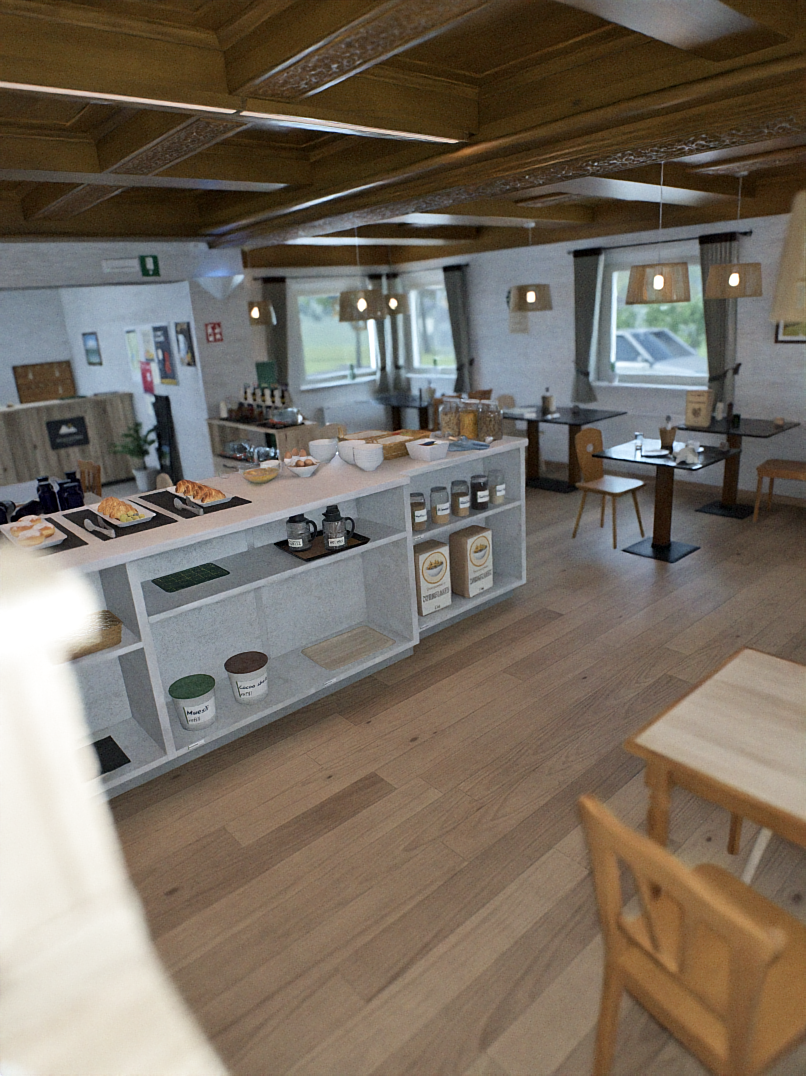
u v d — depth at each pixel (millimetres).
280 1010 1880
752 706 1850
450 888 2255
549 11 2533
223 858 2443
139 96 2430
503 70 3172
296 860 2415
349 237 6671
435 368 8879
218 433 6794
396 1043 1773
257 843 2506
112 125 3476
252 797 2752
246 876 2357
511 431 7626
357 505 3787
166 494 3357
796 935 1497
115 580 2754
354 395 9103
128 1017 553
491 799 2654
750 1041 1201
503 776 2780
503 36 2755
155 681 2757
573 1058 1705
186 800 2757
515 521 4328
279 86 2582
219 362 6694
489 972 1954
